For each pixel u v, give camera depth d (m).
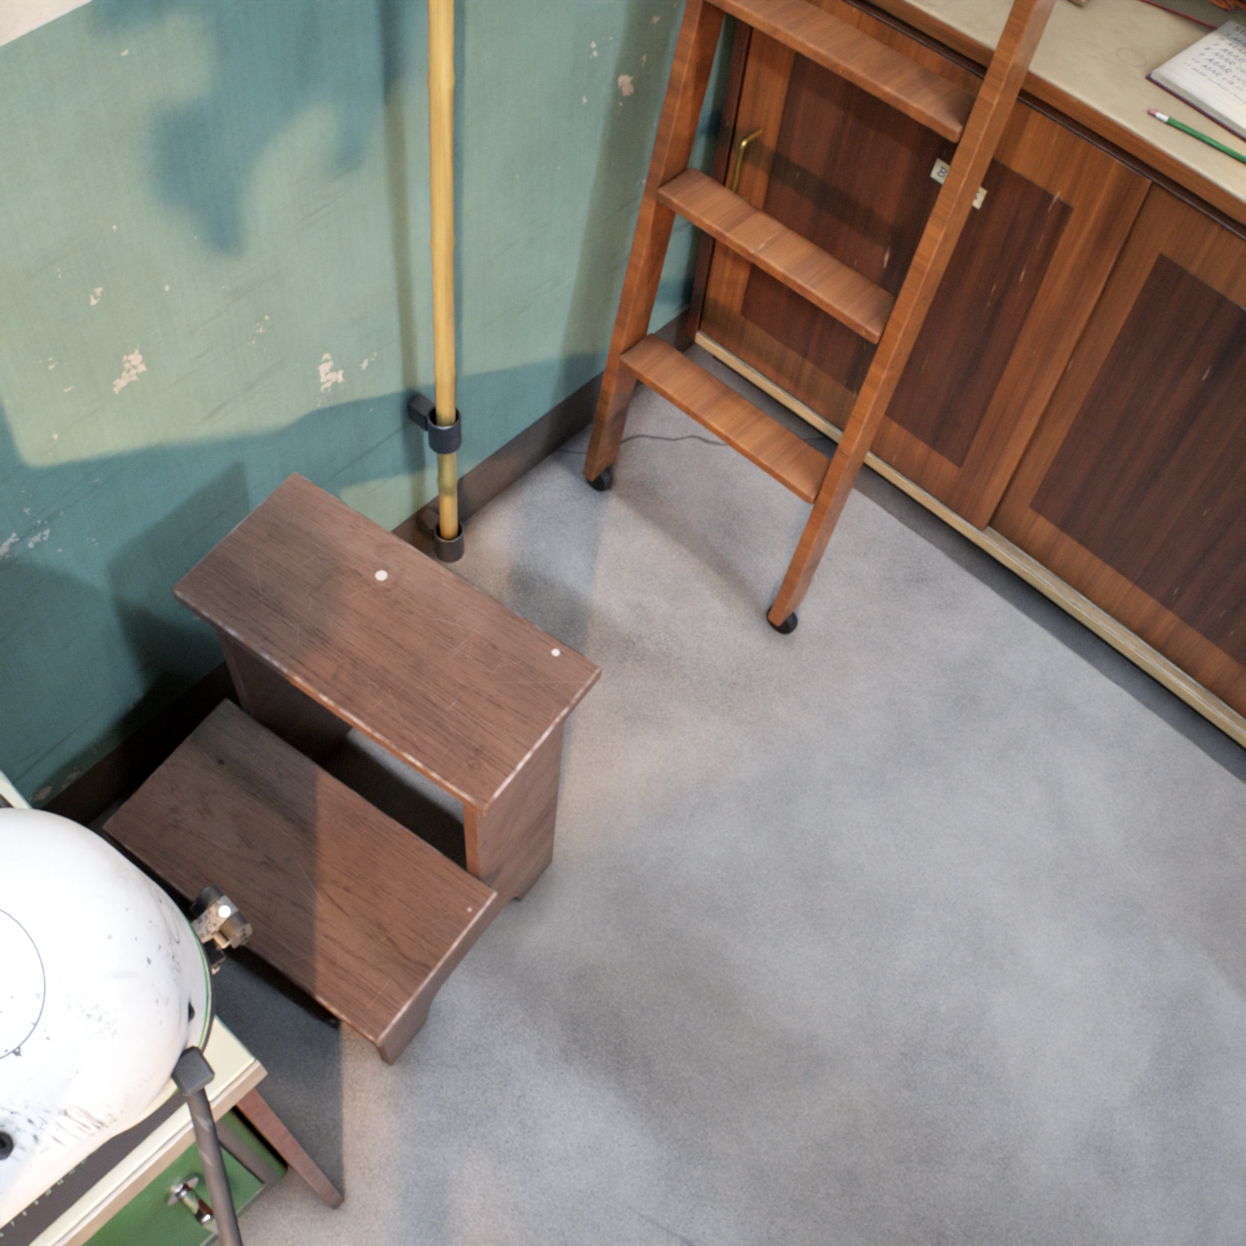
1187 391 1.536
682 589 1.954
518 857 1.532
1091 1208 1.519
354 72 1.207
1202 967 1.702
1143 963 1.700
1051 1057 1.621
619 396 1.871
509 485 2.025
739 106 1.731
